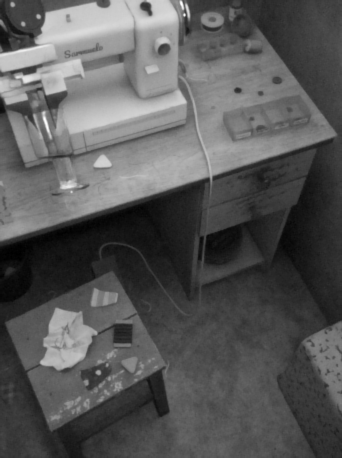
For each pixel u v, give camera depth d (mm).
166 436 1575
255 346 1735
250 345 1736
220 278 1793
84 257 1904
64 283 1844
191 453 1552
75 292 1332
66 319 1289
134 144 1207
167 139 1218
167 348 1723
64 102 1168
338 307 1678
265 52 1391
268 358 1714
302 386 1483
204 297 1827
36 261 1890
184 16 1052
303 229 1739
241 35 1407
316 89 1416
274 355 1720
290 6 1417
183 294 1832
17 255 1853
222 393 1648
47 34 987
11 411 1606
